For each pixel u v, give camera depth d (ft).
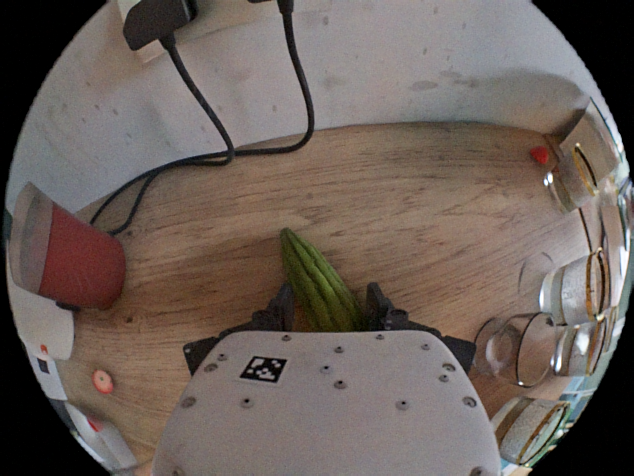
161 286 0.610
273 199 0.694
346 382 0.195
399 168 0.726
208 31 0.328
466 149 0.761
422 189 0.701
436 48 0.476
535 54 0.349
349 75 0.581
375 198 0.691
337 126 0.796
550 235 0.641
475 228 0.656
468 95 0.670
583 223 0.684
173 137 0.639
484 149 0.766
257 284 0.614
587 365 0.218
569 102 0.516
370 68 0.561
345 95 0.658
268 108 0.652
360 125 0.791
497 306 0.572
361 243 0.647
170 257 0.640
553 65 0.339
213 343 0.337
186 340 0.560
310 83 0.591
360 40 0.462
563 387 0.393
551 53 0.274
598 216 0.672
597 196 0.727
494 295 0.584
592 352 0.219
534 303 0.562
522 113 0.735
